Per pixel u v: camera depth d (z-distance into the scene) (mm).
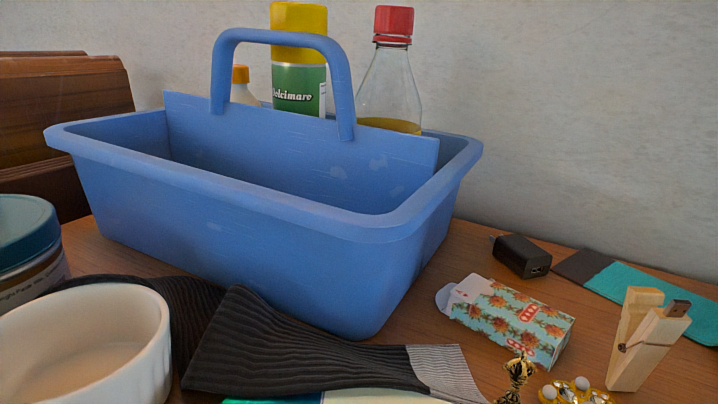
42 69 531
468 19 420
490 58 422
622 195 407
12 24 811
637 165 393
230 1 551
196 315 278
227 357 221
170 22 615
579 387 246
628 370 243
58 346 243
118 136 403
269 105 508
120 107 622
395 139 321
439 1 427
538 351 266
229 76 388
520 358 215
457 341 287
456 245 415
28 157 528
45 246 276
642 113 377
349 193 360
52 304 235
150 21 633
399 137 319
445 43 438
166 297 260
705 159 367
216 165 429
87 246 374
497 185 462
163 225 330
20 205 299
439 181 286
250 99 447
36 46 798
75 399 176
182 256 335
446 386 238
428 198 256
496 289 307
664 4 346
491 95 433
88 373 238
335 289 262
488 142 451
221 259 310
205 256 319
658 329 222
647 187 395
